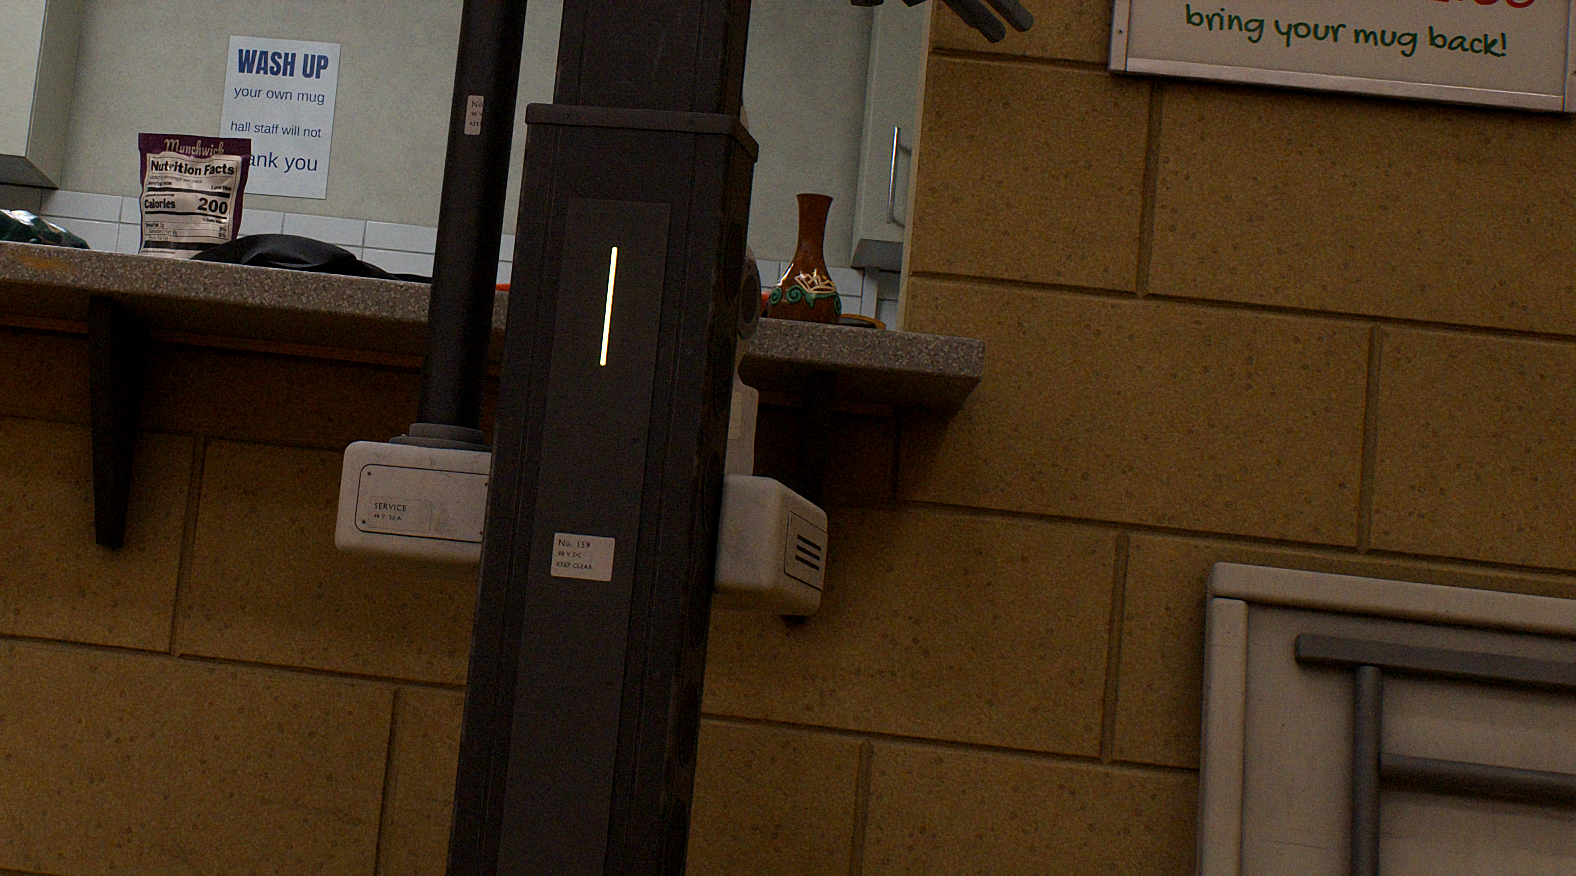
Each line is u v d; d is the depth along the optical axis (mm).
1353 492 3119
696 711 2458
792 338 2930
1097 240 3181
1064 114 3206
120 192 6083
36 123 5840
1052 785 3094
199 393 3229
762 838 3108
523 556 2430
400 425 3207
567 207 2473
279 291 2977
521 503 2438
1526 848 2974
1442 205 3159
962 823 3095
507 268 5990
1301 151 3180
